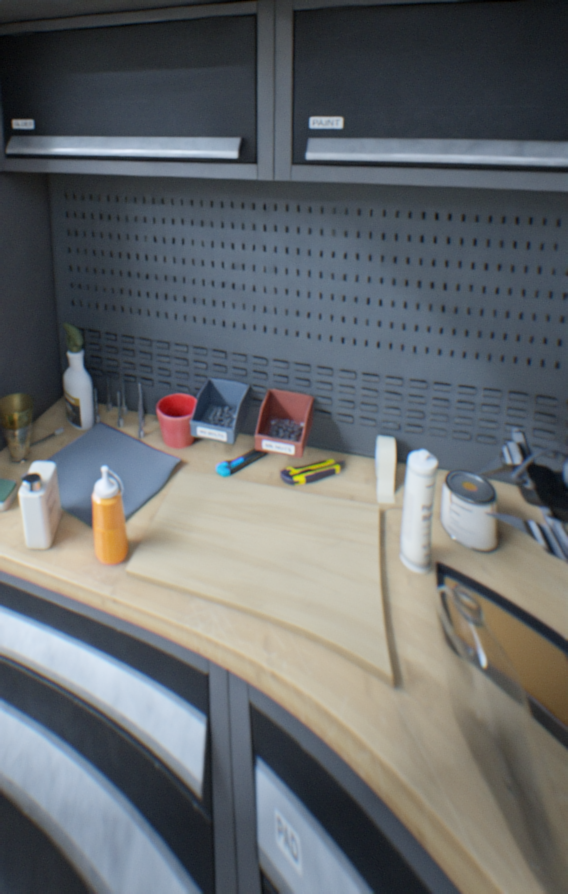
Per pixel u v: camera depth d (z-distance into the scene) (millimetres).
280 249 1226
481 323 1092
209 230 1284
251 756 840
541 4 796
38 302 1424
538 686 818
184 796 898
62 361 1524
